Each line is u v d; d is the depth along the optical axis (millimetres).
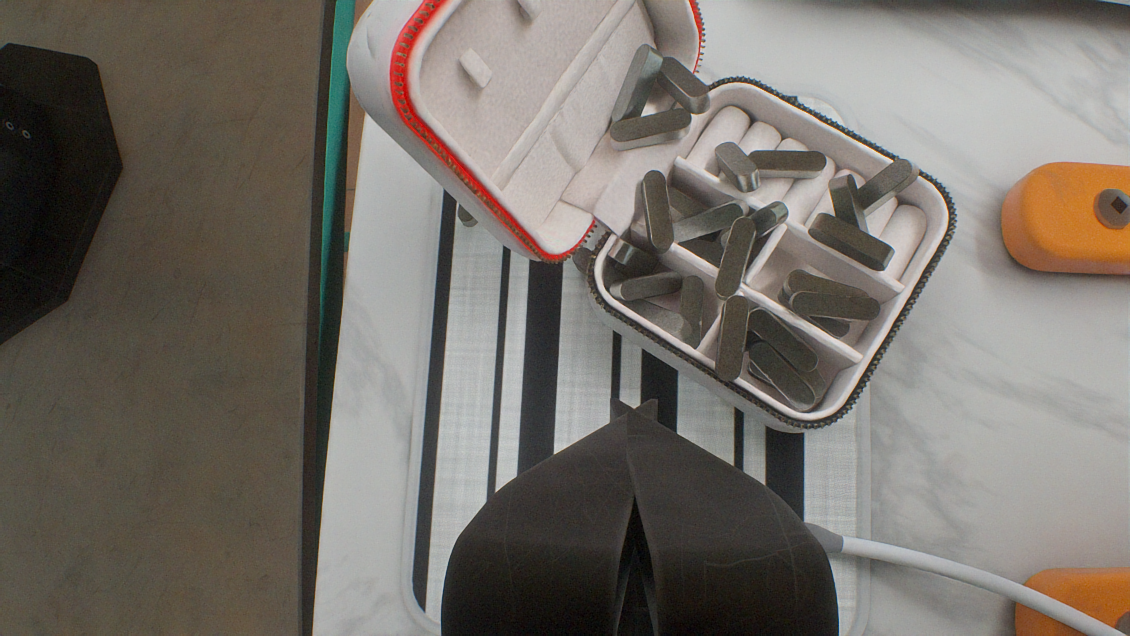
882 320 213
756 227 216
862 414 232
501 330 255
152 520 318
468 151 187
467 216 257
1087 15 247
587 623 68
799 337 212
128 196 353
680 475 94
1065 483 220
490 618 69
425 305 261
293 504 310
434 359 256
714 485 89
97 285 346
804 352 209
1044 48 247
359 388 262
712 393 240
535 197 214
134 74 368
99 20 381
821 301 207
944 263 239
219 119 353
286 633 300
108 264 347
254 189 342
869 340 213
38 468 333
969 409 229
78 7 387
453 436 250
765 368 212
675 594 67
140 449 326
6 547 328
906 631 220
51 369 342
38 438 336
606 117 222
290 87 350
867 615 220
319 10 356
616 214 221
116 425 330
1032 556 218
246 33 361
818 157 222
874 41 257
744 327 203
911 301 205
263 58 356
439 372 255
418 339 262
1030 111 244
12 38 392
